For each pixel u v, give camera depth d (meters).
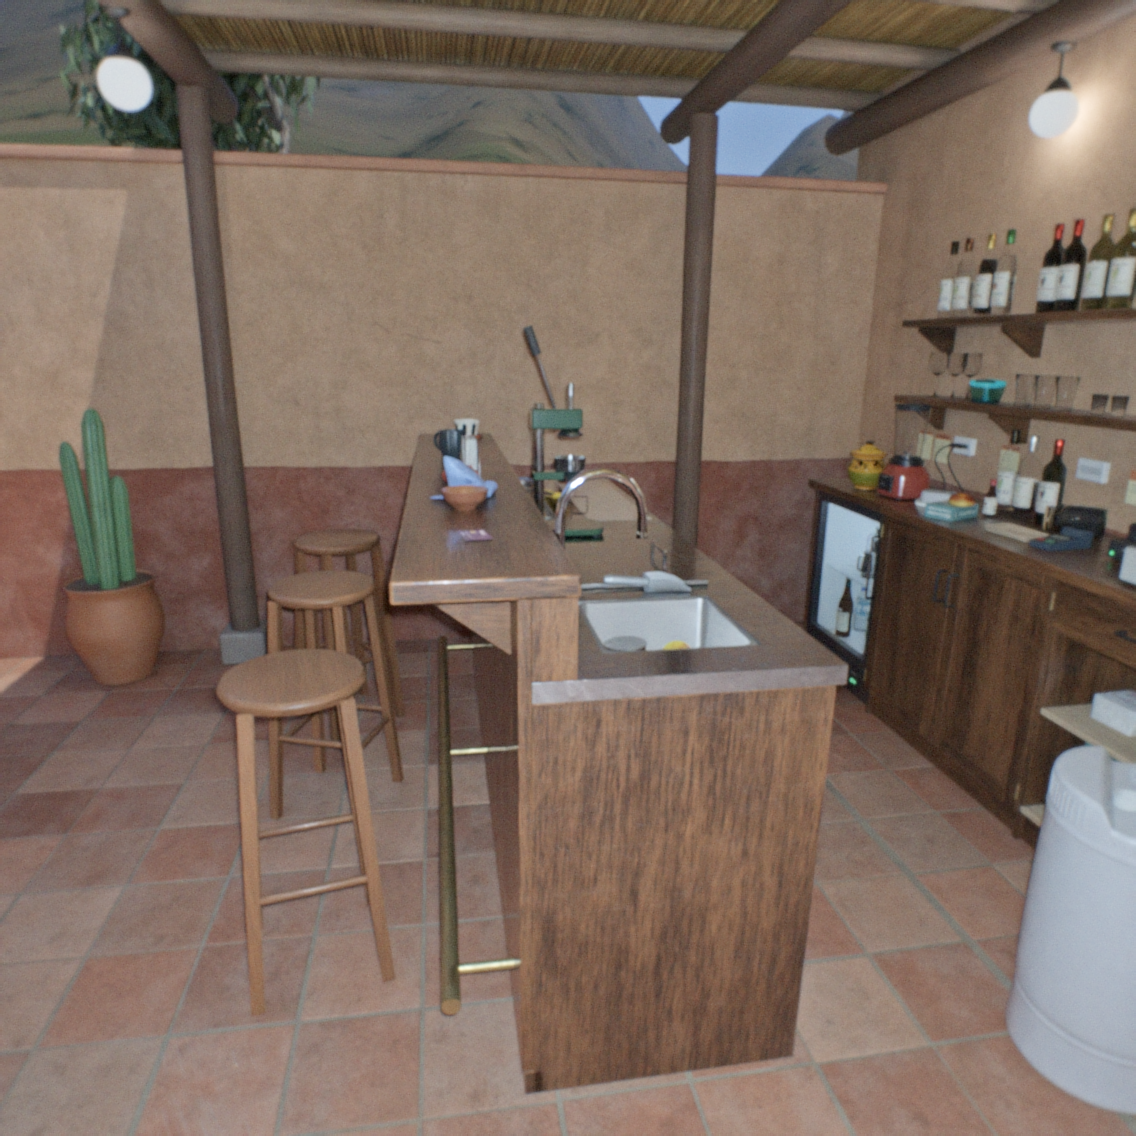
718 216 3.802
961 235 3.335
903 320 3.410
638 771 1.438
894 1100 1.591
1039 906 1.618
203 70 3.102
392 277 3.639
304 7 2.852
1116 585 2.038
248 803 1.680
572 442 3.981
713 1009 1.619
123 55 2.426
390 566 3.997
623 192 3.703
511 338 3.798
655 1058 1.629
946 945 2.017
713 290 3.893
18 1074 1.622
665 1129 1.530
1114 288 2.400
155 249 3.450
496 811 2.149
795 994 1.645
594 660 1.459
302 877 2.259
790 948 1.609
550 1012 1.553
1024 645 2.378
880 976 1.919
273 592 2.367
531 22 2.983
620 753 1.422
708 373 3.999
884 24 3.088
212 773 2.804
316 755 2.790
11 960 1.927
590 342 3.864
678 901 1.531
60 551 3.719
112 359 3.538
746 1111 1.568
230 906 2.135
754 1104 1.583
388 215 3.567
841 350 4.080
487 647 2.320
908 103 3.405
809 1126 1.536
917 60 3.264
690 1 2.920
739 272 3.890
